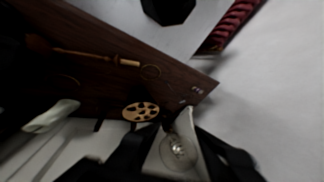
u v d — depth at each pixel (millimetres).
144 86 315
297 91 349
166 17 318
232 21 588
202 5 332
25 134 220
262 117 398
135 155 66
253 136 398
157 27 335
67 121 286
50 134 235
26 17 160
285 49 427
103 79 262
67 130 261
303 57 372
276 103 381
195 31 380
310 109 312
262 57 490
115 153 67
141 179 51
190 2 311
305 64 360
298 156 295
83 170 54
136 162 71
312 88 325
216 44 661
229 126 486
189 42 401
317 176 260
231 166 63
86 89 266
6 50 74
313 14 398
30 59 87
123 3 275
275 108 378
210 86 412
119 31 210
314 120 298
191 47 417
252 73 498
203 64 864
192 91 399
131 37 224
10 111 212
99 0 258
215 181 76
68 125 275
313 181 262
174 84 347
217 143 88
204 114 639
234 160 65
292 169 295
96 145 259
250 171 61
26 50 83
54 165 191
